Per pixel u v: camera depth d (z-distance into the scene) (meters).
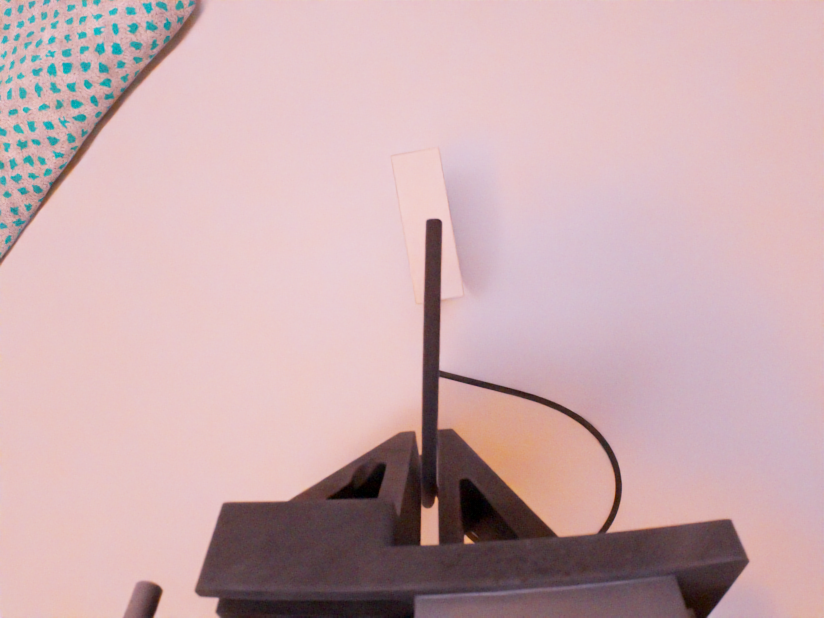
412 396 0.290
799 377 0.283
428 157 0.192
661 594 0.067
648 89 0.275
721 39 0.271
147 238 0.288
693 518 0.291
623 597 0.068
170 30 0.264
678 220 0.279
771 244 0.279
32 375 0.296
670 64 0.274
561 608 0.068
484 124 0.279
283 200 0.285
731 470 0.288
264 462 0.295
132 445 0.297
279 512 0.083
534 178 0.280
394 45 0.277
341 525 0.080
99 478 0.299
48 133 0.260
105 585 0.304
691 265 0.281
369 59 0.278
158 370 0.293
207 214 0.286
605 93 0.276
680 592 0.067
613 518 0.288
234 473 0.296
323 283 0.287
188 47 0.280
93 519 0.301
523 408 0.289
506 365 0.287
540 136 0.278
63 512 0.302
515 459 0.291
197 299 0.290
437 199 0.193
